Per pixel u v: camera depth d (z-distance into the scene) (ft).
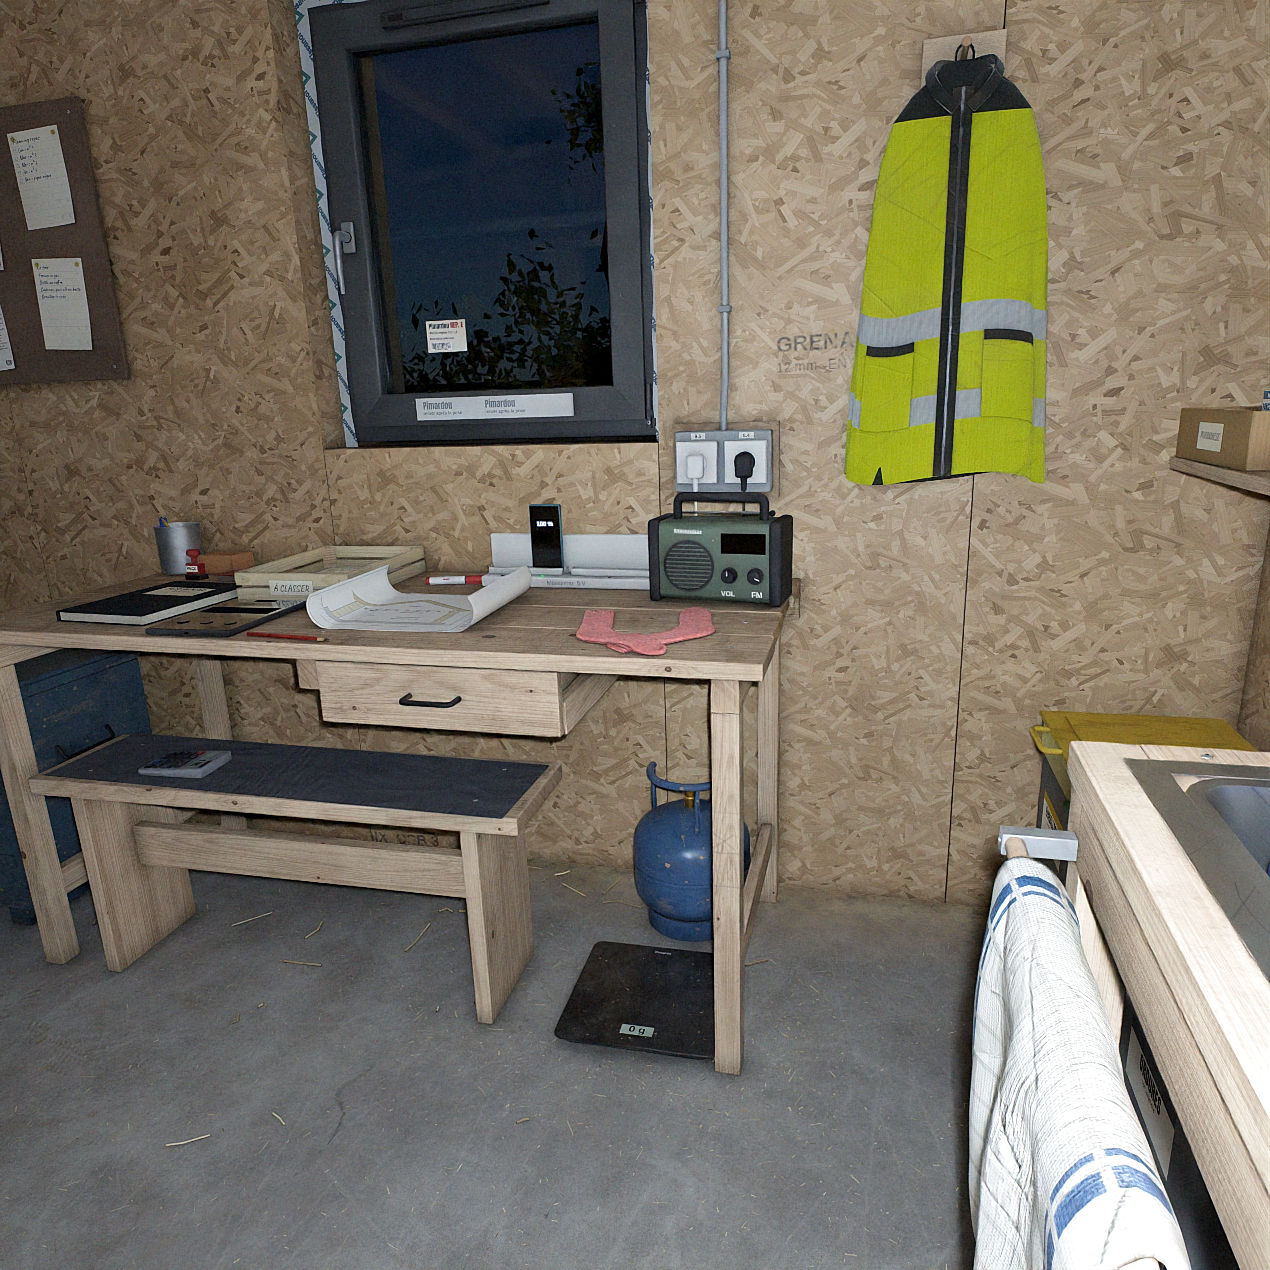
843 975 5.851
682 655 4.454
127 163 6.740
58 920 6.196
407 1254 4.028
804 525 6.155
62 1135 4.762
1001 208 5.175
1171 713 5.864
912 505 5.936
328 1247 4.075
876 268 5.441
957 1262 3.905
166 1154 4.617
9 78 6.805
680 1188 4.317
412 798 5.315
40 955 6.367
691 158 5.719
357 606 5.678
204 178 6.613
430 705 4.696
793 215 5.654
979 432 5.519
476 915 5.302
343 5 6.341
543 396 6.663
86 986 6.002
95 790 5.697
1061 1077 1.466
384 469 6.867
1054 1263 1.269
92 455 7.535
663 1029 5.292
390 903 6.854
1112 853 1.863
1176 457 5.135
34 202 6.970
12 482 7.832
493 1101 4.894
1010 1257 1.634
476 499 6.736
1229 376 5.280
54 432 7.573
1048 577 5.837
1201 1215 2.960
